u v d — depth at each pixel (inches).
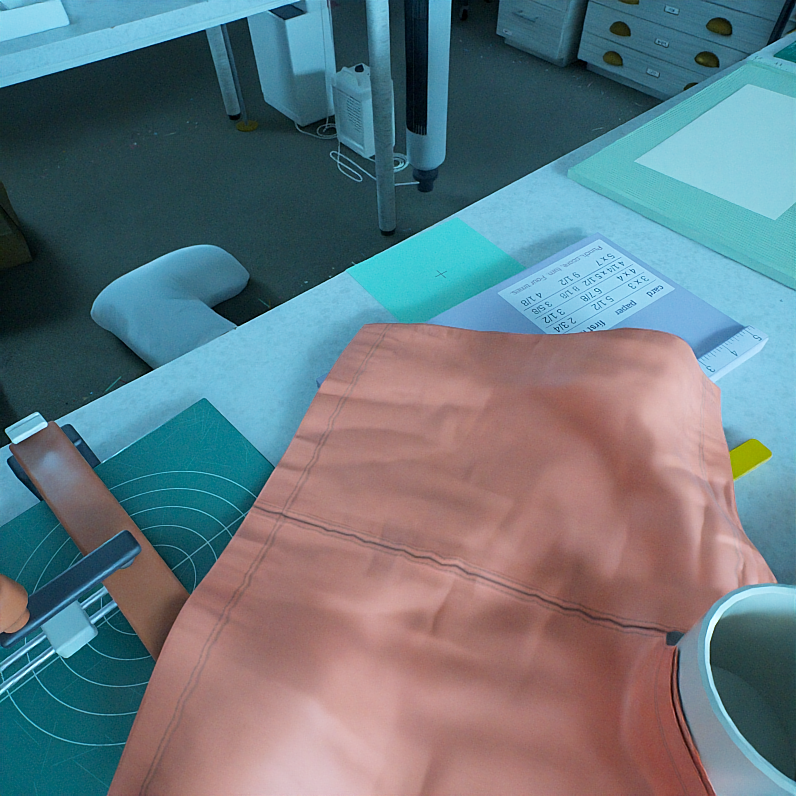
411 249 21.18
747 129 24.74
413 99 77.52
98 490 13.38
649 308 18.46
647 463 13.83
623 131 25.78
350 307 19.42
